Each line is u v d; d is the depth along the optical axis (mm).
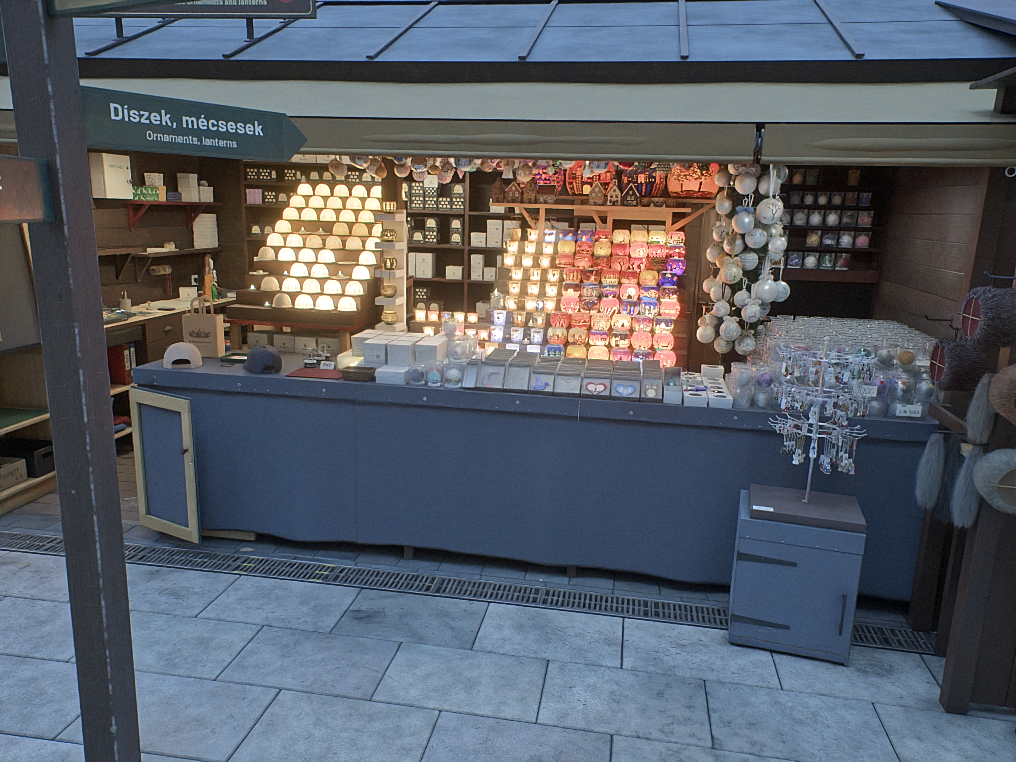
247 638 3122
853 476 3355
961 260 3685
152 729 2585
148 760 2446
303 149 3114
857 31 3795
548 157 2960
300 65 3818
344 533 3849
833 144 2790
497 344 4168
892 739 2653
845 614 3008
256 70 3870
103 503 1580
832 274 4927
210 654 3009
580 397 3501
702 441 3429
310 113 3196
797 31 3855
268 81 3851
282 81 3837
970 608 2703
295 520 3847
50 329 1480
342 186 5196
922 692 2918
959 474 2654
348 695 2782
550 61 3600
